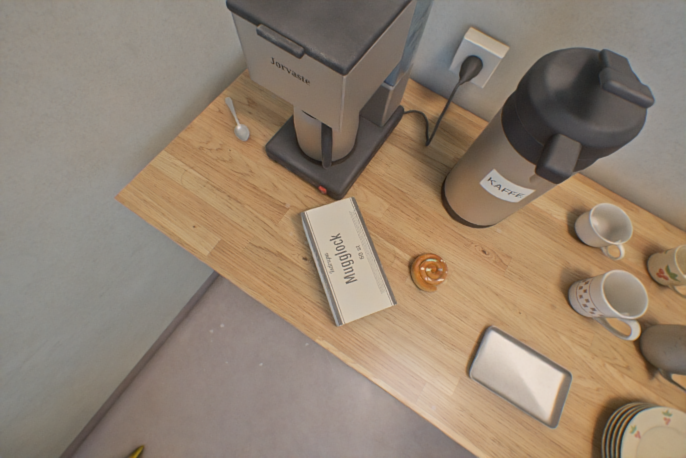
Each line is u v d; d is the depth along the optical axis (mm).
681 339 543
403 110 707
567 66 387
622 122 365
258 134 713
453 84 741
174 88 686
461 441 544
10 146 487
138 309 1056
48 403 924
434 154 727
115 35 526
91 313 865
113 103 588
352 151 656
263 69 435
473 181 554
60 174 577
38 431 958
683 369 545
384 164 710
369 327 595
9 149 488
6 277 599
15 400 801
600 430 565
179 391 1327
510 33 584
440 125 754
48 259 655
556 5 512
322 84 388
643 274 667
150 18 559
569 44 545
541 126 386
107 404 1248
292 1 366
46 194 576
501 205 553
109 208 717
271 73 432
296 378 1373
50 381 877
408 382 569
